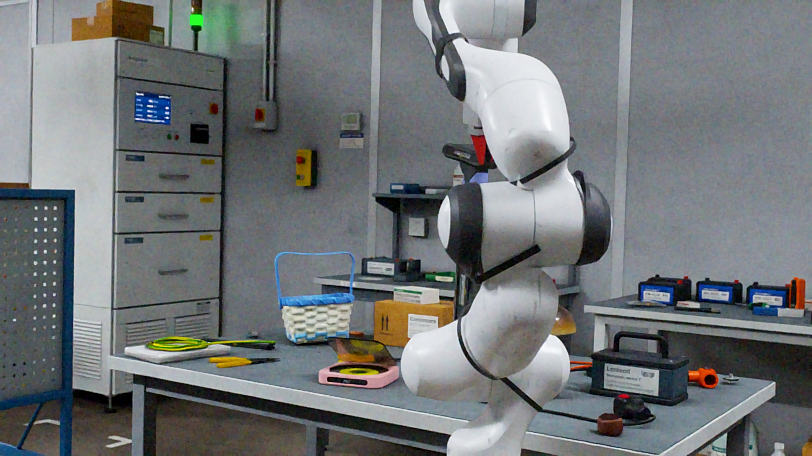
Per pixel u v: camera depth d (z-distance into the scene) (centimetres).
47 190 326.9
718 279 385.1
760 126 375.0
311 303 237.4
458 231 116.4
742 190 379.3
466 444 142.1
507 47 150.1
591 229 117.2
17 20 642.0
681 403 184.7
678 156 393.4
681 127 392.5
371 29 479.0
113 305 478.8
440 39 131.1
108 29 485.4
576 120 418.2
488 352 127.0
